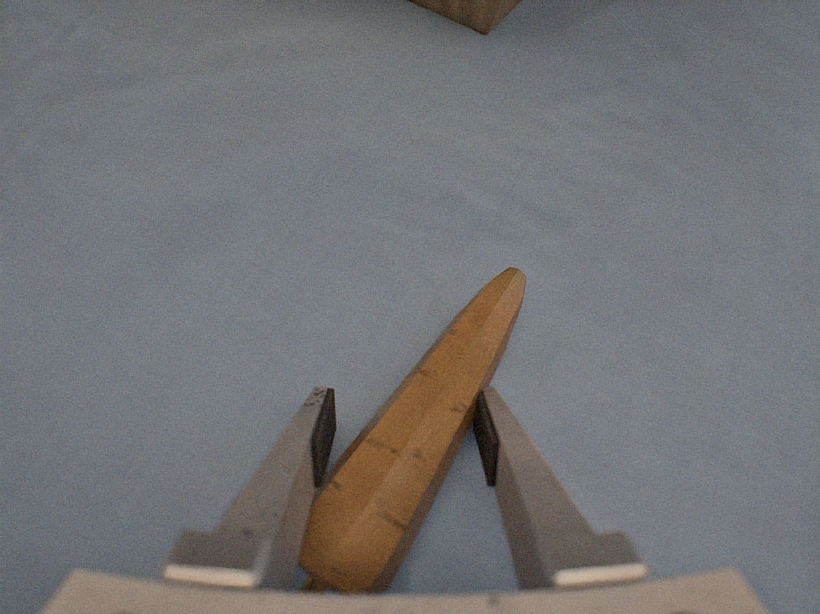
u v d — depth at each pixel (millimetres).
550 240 200
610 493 161
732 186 224
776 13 306
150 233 186
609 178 217
